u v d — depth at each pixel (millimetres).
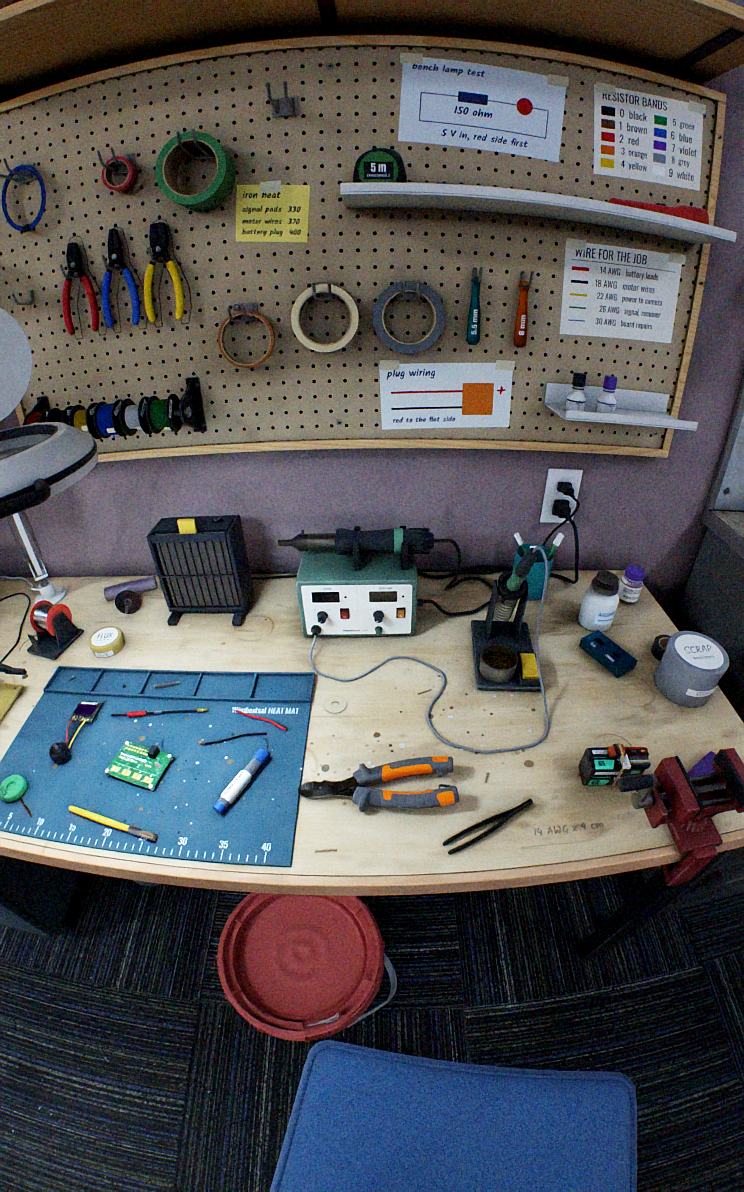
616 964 882
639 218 500
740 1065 628
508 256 621
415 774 562
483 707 653
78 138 478
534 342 695
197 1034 755
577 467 844
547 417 767
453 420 769
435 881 446
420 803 503
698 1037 704
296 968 735
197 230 582
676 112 476
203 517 777
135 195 541
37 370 676
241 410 747
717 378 740
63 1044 677
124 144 495
